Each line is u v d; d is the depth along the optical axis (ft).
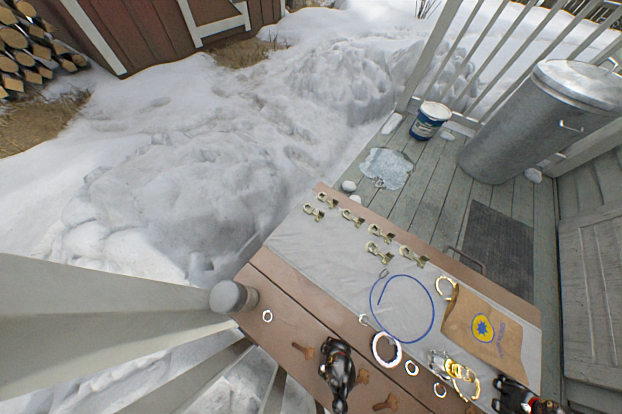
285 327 1.208
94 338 0.595
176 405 0.592
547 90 2.742
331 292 1.327
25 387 0.480
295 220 1.614
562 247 3.310
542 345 2.592
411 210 3.728
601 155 3.735
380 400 1.039
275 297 1.298
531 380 1.096
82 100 5.156
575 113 2.621
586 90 2.435
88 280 0.652
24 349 0.432
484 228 3.567
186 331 1.167
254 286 1.330
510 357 1.134
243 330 1.208
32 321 0.417
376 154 4.532
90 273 0.692
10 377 0.435
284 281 1.357
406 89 4.981
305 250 1.482
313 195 1.763
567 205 3.841
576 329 2.515
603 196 3.279
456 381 1.092
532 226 3.657
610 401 1.959
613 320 2.257
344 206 1.722
